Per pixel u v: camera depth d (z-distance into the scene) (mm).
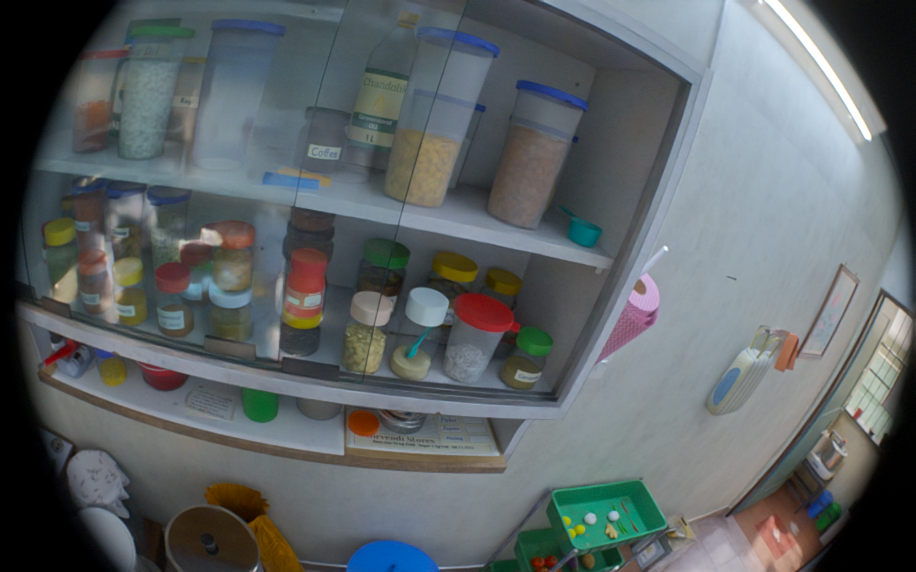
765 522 2180
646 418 1252
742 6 637
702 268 985
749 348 1199
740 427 1550
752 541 1992
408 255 700
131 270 441
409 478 1137
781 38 687
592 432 1209
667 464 1488
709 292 1036
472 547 1473
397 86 561
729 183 875
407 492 1173
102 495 719
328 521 1198
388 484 1136
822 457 2249
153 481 981
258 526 964
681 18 649
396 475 1119
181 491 1022
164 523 1114
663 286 981
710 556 1877
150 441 895
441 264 710
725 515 2248
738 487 2084
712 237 944
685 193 862
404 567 1189
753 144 834
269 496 1085
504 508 1338
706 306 1060
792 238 1032
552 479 1300
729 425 1493
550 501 1288
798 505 2375
